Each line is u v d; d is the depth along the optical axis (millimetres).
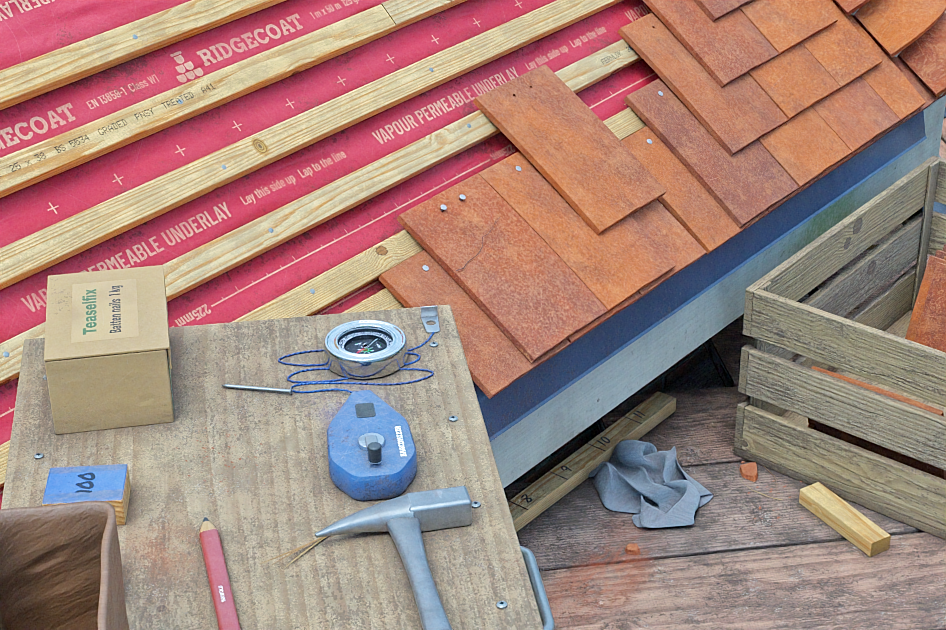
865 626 2454
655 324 2569
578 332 2367
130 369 1488
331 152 2381
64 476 1408
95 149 2143
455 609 1298
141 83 2257
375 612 1296
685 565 2578
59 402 1491
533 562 1463
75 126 2181
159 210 2157
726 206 2658
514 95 2562
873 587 2529
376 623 1285
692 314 2682
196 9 2325
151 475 1452
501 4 2700
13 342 1971
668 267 2502
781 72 2878
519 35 2641
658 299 2569
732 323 3191
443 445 1486
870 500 2684
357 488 1409
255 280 2215
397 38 2538
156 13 2287
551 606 2499
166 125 2233
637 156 2646
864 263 2970
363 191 2343
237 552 1361
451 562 1347
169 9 2301
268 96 2364
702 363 3239
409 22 2548
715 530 2651
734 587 2533
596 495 2732
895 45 3051
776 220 2794
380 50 2509
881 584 2535
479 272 2338
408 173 2400
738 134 2742
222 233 2222
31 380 1584
